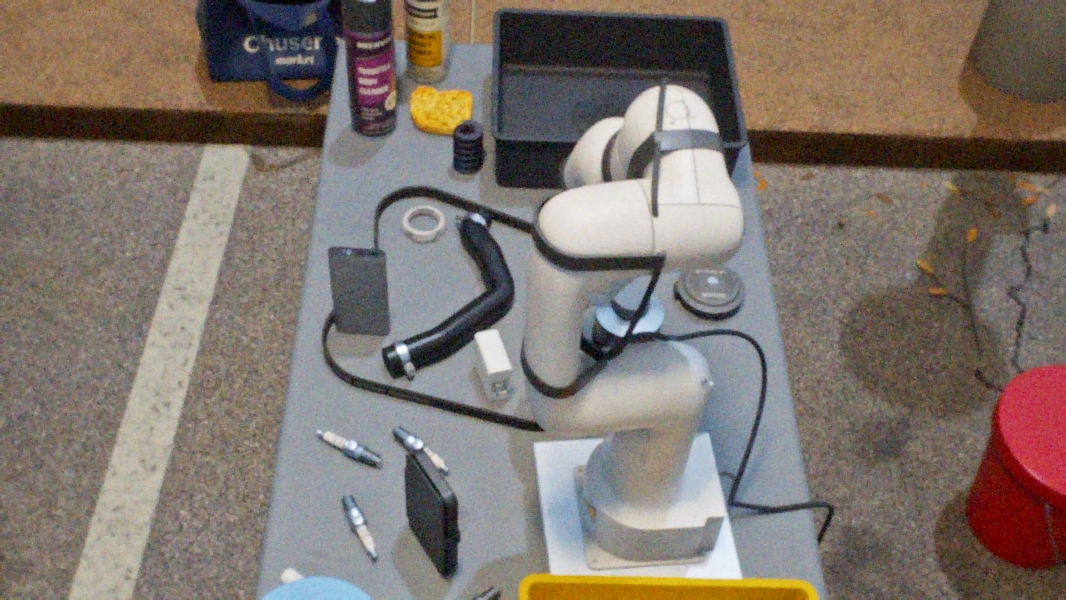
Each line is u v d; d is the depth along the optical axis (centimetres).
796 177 281.7
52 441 226.9
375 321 149.6
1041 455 200.5
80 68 279.1
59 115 274.0
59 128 276.5
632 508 127.2
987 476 213.0
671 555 130.9
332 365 146.8
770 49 295.3
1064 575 219.1
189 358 240.5
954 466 232.9
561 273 99.1
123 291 250.6
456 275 158.7
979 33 291.4
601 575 124.6
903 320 255.6
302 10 269.9
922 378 246.1
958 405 242.2
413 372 146.6
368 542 131.8
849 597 214.3
